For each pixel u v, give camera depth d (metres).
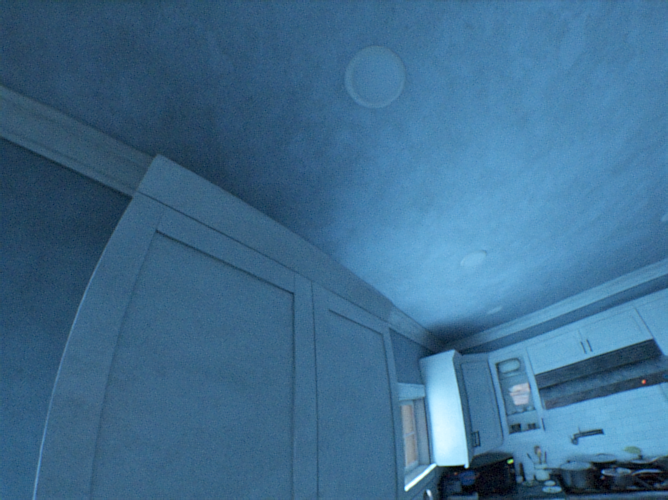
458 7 0.290
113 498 0.210
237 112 0.621
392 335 1.786
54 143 0.553
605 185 0.553
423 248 1.144
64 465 0.188
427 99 0.525
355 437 0.570
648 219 0.606
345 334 0.722
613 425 0.947
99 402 0.253
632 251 0.860
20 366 0.368
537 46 0.293
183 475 0.286
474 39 0.341
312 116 0.629
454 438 1.485
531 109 0.441
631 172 0.455
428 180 0.787
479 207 0.856
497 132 0.550
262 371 0.467
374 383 0.734
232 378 0.417
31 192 0.493
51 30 0.310
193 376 0.370
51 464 0.178
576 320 1.518
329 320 0.691
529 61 0.332
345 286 0.781
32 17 0.268
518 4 0.237
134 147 0.693
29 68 0.371
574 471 0.891
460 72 0.428
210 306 0.448
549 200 0.722
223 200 0.519
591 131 0.410
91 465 0.210
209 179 0.844
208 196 0.499
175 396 0.336
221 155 0.756
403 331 1.965
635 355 0.874
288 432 0.444
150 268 0.391
